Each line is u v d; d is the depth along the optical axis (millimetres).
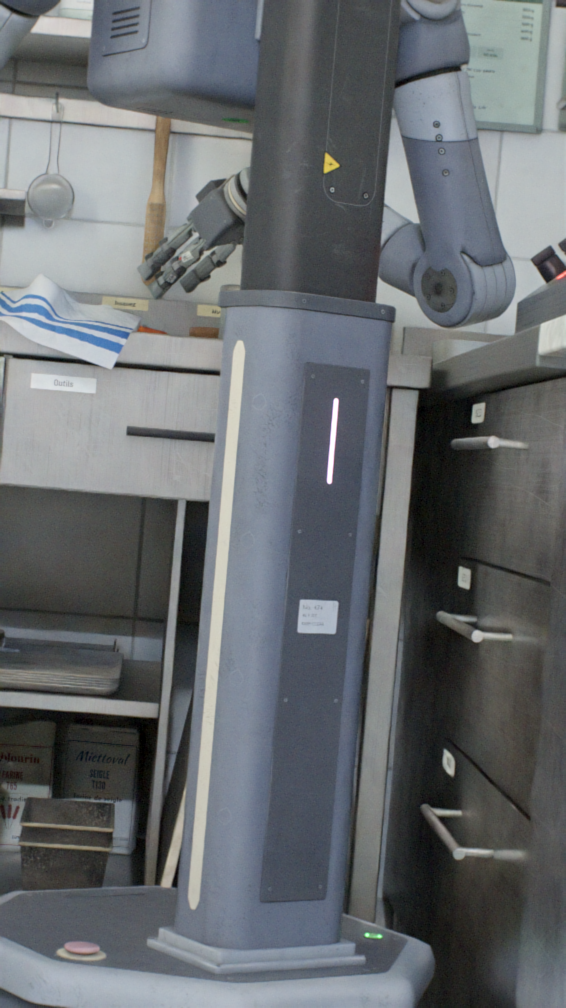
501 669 2390
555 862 1975
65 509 3518
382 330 2290
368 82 2280
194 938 2261
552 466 2180
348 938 2431
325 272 2264
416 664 3323
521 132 3544
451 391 2852
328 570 2266
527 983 2063
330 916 2295
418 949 2419
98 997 2173
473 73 3534
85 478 2853
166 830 3153
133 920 2431
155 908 2506
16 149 3506
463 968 2485
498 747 2367
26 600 3518
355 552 2286
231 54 2312
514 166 3545
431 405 3413
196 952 2251
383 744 2877
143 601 3527
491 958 2301
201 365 2828
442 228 2560
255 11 2325
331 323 2253
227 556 2254
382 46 2288
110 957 2243
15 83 3504
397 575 2875
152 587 3527
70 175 3510
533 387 2333
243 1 2316
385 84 2293
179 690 3532
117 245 3516
